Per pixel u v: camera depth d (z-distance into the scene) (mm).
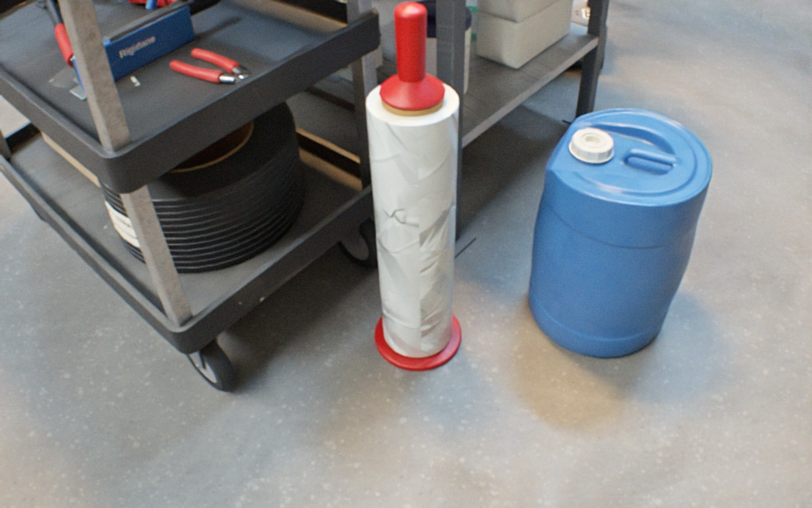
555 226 988
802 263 1244
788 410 994
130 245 1040
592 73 1519
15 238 1364
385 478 953
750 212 1364
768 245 1286
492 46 1339
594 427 1003
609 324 1028
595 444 980
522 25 1276
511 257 1285
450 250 971
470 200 1412
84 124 820
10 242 1354
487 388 1066
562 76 1793
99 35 628
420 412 1037
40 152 1311
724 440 966
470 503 919
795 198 1396
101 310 1205
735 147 1542
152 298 997
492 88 1287
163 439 1001
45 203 1124
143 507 911
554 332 1104
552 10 1350
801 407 995
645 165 966
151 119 818
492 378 1080
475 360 1109
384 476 955
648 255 928
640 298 984
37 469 947
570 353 1112
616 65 1841
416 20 743
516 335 1145
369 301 1212
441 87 820
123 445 990
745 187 1427
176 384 1081
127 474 952
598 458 962
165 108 836
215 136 803
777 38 2016
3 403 1039
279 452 987
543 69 1342
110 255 1070
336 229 1090
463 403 1047
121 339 1153
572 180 933
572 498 916
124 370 1101
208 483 946
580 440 987
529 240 1318
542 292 1089
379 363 1109
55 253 1324
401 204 879
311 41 958
